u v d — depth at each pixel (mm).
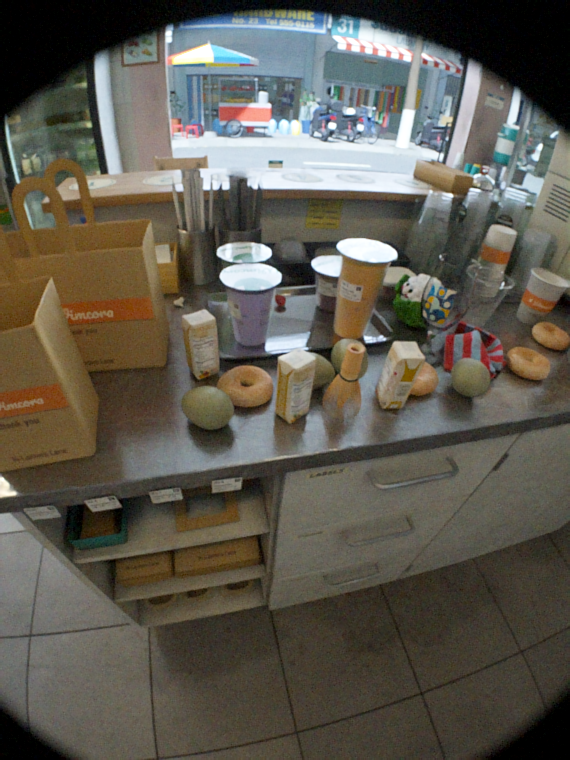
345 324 640
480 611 1152
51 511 437
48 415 387
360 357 460
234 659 1032
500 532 1049
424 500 704
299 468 494
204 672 1000
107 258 444
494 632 1101
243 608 1053
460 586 1215
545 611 1144
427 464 594
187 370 584
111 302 490
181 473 444
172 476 442
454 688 983
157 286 563
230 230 770
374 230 942
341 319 640
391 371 494
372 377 596
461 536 962
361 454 504
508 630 1104
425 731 900
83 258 438
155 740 861
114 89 1982
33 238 405
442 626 1118
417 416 536
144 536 666
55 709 877
